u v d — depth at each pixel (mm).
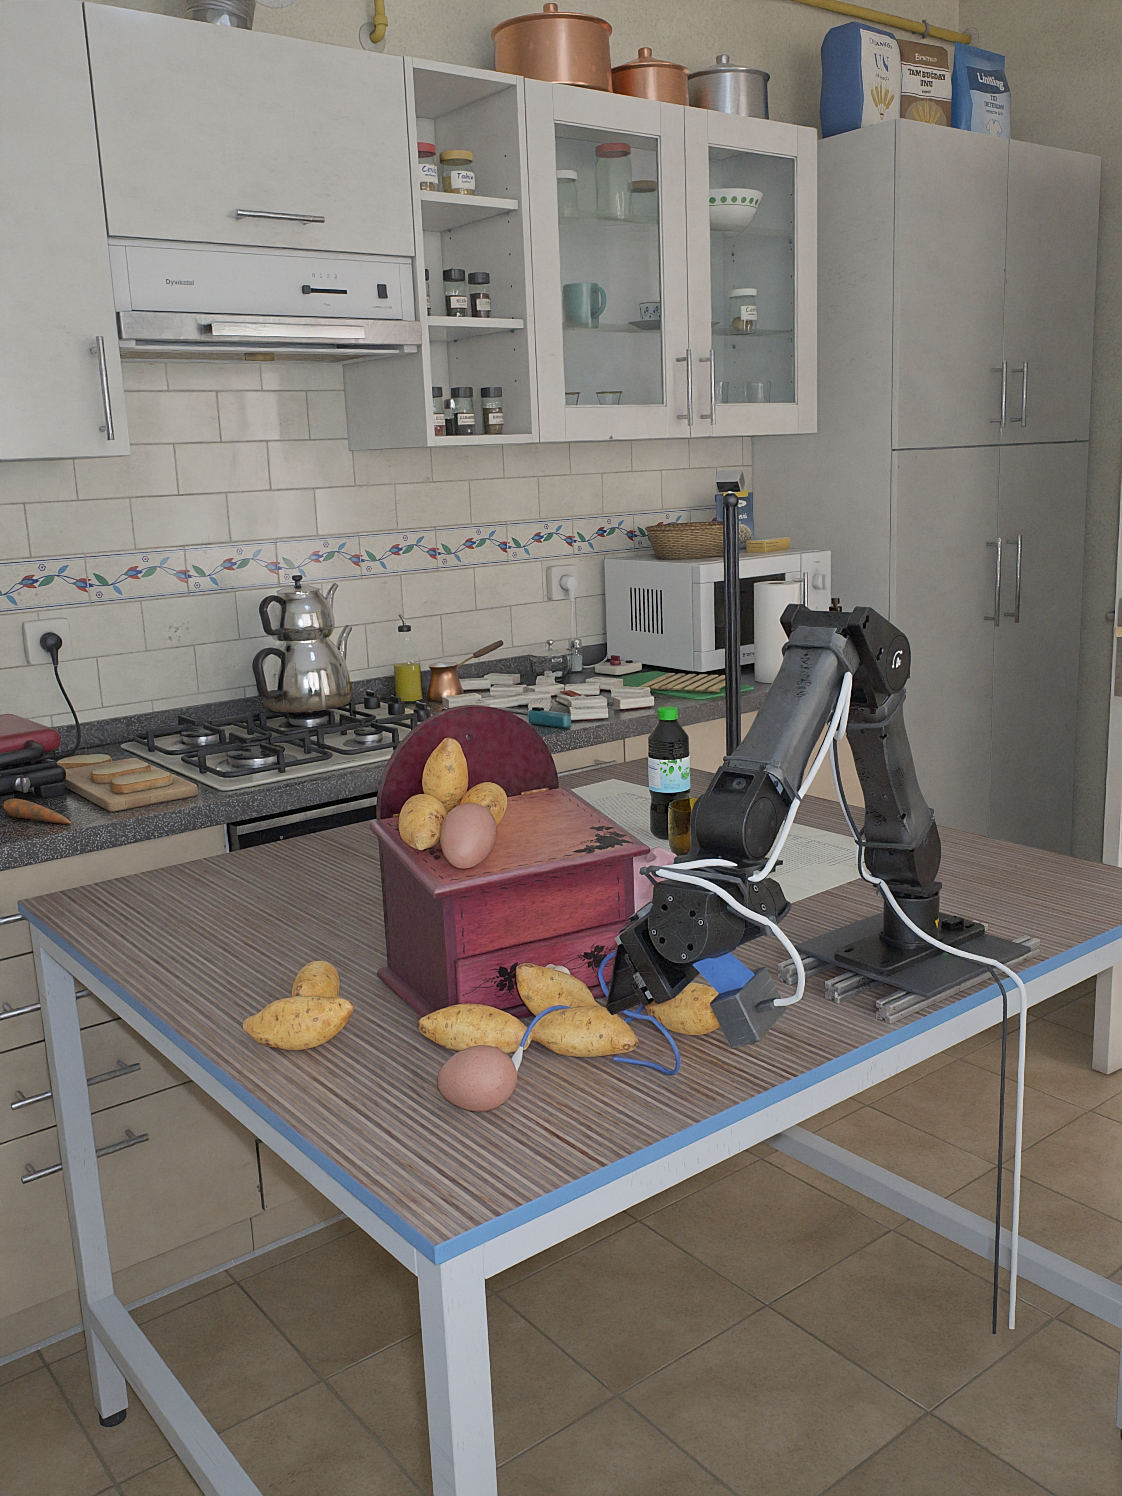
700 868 1116
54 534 2505
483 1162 1108
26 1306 2093
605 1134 1145
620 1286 2285
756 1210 2496
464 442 2656
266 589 2790
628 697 2759
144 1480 1889
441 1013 1305
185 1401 1731
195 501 2667
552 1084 1241
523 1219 1045
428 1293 1038
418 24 2819
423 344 2566
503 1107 1200
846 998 1399
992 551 3537
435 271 2909
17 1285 2079
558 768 2610
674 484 3461
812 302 3215
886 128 3106
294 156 2349
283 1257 2408
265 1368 2114
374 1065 1295
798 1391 2014
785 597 2939
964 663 3532
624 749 2715
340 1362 2121
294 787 2209
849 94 3245
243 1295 2302
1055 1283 1932
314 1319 2230
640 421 2933
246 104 2282
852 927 1539
